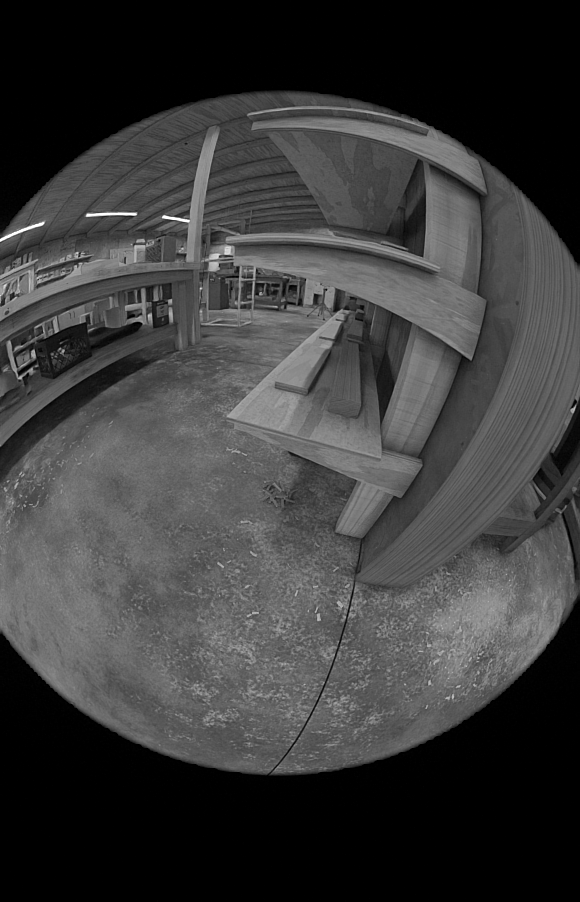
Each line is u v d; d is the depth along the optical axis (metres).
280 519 0.634
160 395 1.153
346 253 0.210
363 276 0.222
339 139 0.101
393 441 0.382
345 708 0.177
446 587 0.419
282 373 0.567
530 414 0.136
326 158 0.183
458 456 0.235
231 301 4.324
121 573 0.414
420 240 0.420
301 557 0.539
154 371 1.425
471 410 0.220
